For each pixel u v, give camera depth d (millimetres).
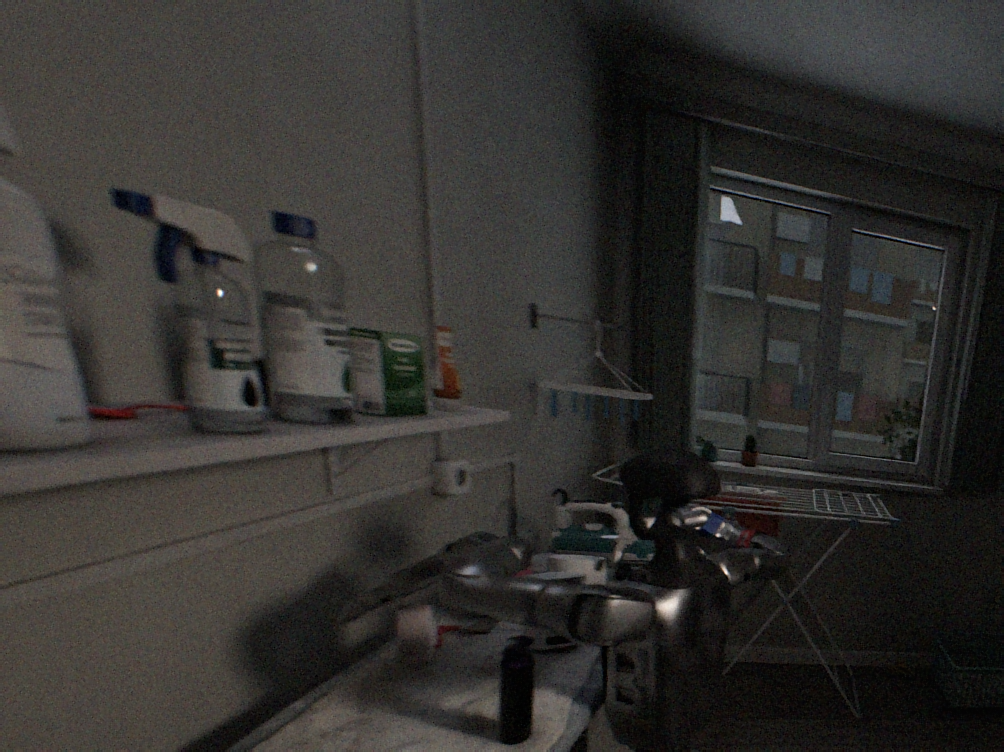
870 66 2115
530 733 808
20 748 630
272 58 847
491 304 1494
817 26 1925
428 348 1257
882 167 2549
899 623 3132
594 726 1915
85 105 638
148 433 569
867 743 2457
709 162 2363
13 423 448
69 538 656
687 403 2570
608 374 2460
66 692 666
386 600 891
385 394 855
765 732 2430
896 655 3165
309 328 710
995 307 2745
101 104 652
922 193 2610
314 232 713
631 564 1597
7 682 614
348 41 978
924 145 2550
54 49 608
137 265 700
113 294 678
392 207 1113
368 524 1122
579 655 1044
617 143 2327
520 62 1534
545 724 842
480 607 766
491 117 1421
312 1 904
